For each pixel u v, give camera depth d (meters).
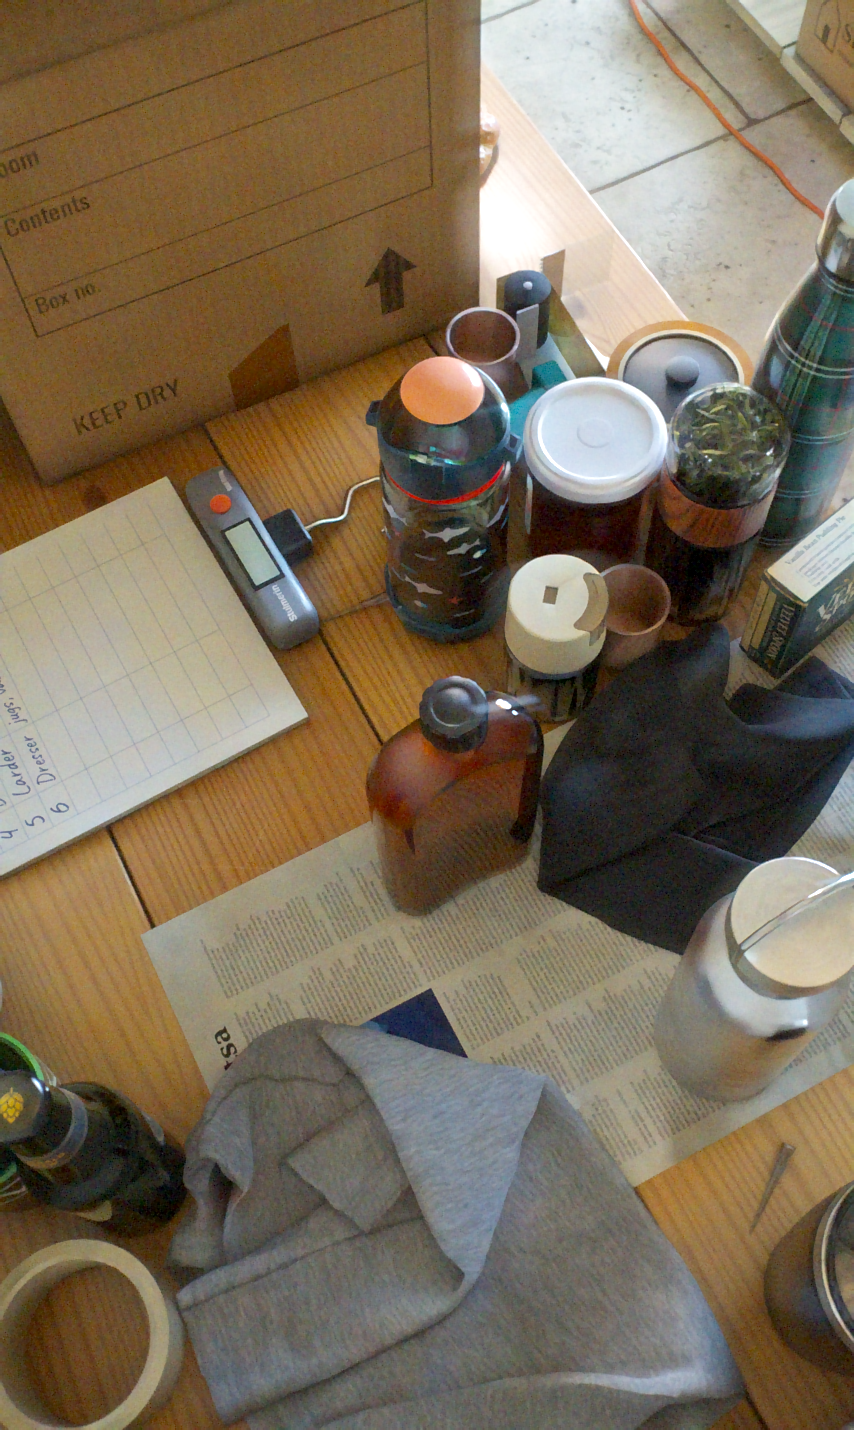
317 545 0.930
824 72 2.040
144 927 0.820
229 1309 0.718
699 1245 0.734
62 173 0.753
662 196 2.094
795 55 2.081
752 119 2.158
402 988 0.798
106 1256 0.697
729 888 0.797
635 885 0.808
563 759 0.825
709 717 0.807
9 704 0.879
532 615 0.777
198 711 0.872
